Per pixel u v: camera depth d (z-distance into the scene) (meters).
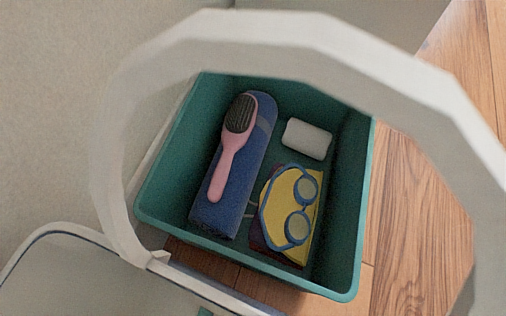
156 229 0.374
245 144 0.400
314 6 0.363
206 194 0.369
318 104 0.454
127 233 0.120
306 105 0.466
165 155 0.303
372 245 0.412
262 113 0.428
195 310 0.374
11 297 0.157
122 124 0.074
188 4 0.324
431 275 0.392
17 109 0.167
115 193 0.099
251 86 0.478
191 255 0.411
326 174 0.463
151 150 0.328
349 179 0.333
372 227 0.425
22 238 0.196
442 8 0.306
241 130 0.384
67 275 0.197
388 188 0.454
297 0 0.366
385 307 0.374
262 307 0.227
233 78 0.472
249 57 0.051
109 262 0.245
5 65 0.154
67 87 0.197
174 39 0.054
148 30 0.266
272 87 0.461
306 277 0.390
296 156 0.480
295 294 0.384
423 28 0.331
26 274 0.163
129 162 0.298
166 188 0.325
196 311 0.374
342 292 0.242
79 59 0.200
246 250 0.409
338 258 0.291
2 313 0.154
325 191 0.448
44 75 0.178
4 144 0.166
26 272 0.163
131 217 0.310
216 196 0.343
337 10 0.355
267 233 0.366
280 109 0.500
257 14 0.052
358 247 0.248
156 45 0.059
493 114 0.519
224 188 0.368
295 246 0.366
